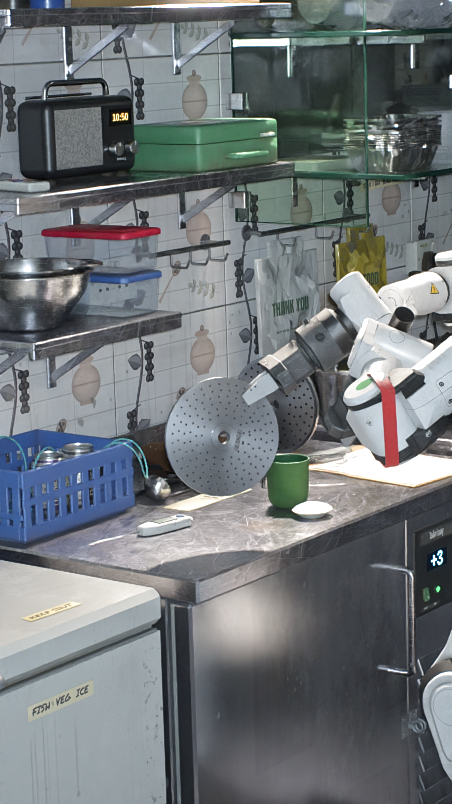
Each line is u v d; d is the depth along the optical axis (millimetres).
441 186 5090
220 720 3363
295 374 3428
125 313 3833
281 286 4426
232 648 3372
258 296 4364
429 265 4964
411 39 4311
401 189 4939
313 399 4089
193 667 3290
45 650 2994
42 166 3718
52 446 3807
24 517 3480
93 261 3734
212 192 4326
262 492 3832
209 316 4357
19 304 3580
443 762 3438
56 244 3937
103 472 3644
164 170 3978
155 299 4201
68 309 3642
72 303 3638
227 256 4225
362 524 3629
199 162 3927
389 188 4894
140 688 3196
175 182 3833
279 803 3528
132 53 4071
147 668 3206
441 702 3409
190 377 4321
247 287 4459
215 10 3888
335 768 3666
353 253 4649
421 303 3556
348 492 3812
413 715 3874
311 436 4116
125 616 3140
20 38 3804
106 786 3149
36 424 3937
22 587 3236
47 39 3864
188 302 4293
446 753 3422
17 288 3561
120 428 4146
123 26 3814
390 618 3775
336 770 3669
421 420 3000
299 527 3563
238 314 4441
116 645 3149
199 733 3318
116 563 3363
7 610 3112
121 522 3635
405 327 3290
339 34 4143
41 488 3507
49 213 3913
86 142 3779
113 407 4122
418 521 3836
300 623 3531
